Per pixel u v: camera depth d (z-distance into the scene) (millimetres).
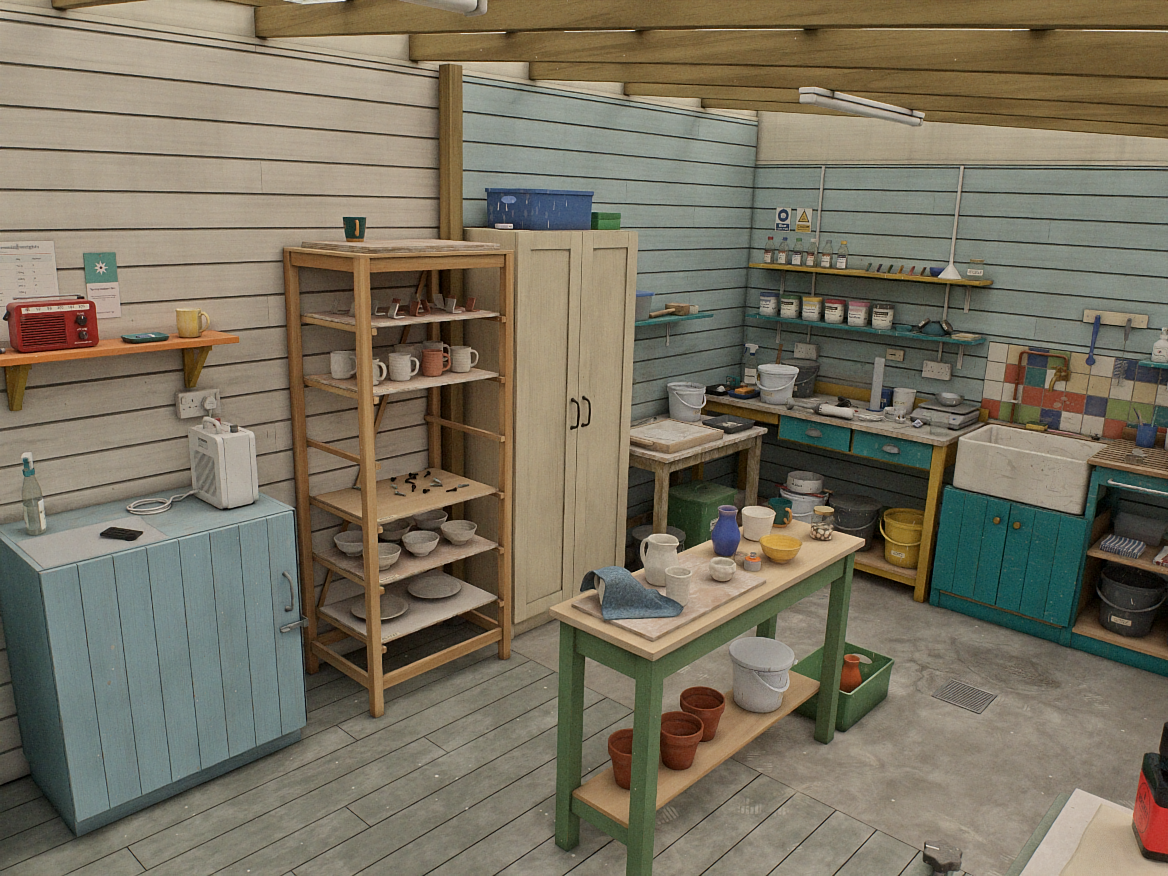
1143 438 4163
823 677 3320
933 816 2966
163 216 3004
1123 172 4174
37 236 2736
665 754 2822
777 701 3169
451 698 3609
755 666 3092
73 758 2624
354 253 3069
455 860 2712
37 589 2507
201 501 3086
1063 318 4462
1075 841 1585
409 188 3702
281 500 3543
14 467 2812
